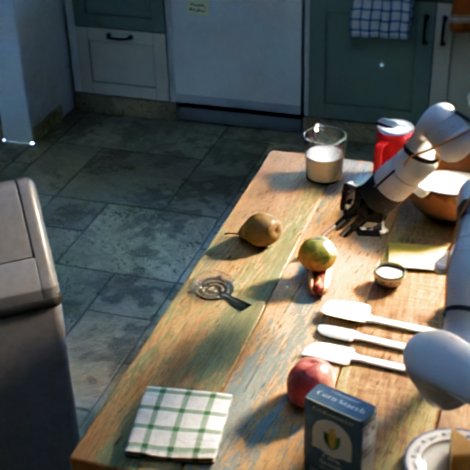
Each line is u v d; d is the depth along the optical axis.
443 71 4.094
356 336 1.870
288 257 2.137
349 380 1.773
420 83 4.152
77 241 3.713
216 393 1.726
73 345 3.153
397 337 1.880
